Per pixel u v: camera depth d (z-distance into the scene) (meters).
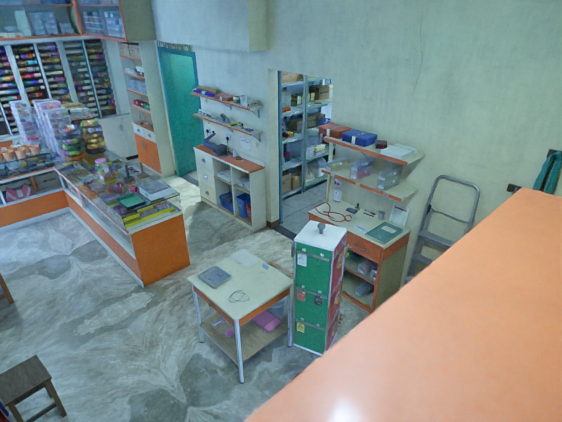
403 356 0.814
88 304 3.995
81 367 3.307
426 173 3.265
